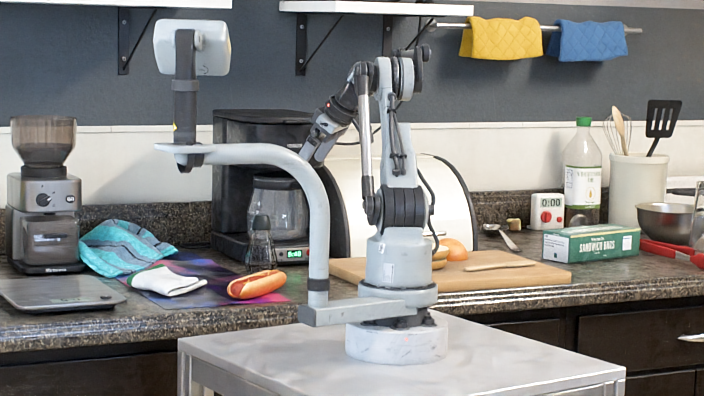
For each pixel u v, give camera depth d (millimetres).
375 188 2624
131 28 2634
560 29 3011
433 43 2935
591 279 2457
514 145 3061
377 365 1849
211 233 2635
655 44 3200
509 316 2385
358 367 1836
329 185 2605
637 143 3214
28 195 2330
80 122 2613
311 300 1789
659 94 3224
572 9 3084
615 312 2483
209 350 1907
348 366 1840
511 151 3059
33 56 2557
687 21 3234
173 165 2708
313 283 1782
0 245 2554
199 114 2718
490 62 3005
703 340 2546
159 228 2689
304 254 2502
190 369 1948
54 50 2573
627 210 3016
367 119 1884
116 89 2636
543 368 1858
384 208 1864
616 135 3183
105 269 2363
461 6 2647
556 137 3109
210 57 1711
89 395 2050
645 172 2996
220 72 1733
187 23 1704
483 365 1865
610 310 2482
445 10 2633
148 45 2654
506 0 3003
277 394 1760
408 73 1939
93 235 2515
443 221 2651
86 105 2614
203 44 1697
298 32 2786
